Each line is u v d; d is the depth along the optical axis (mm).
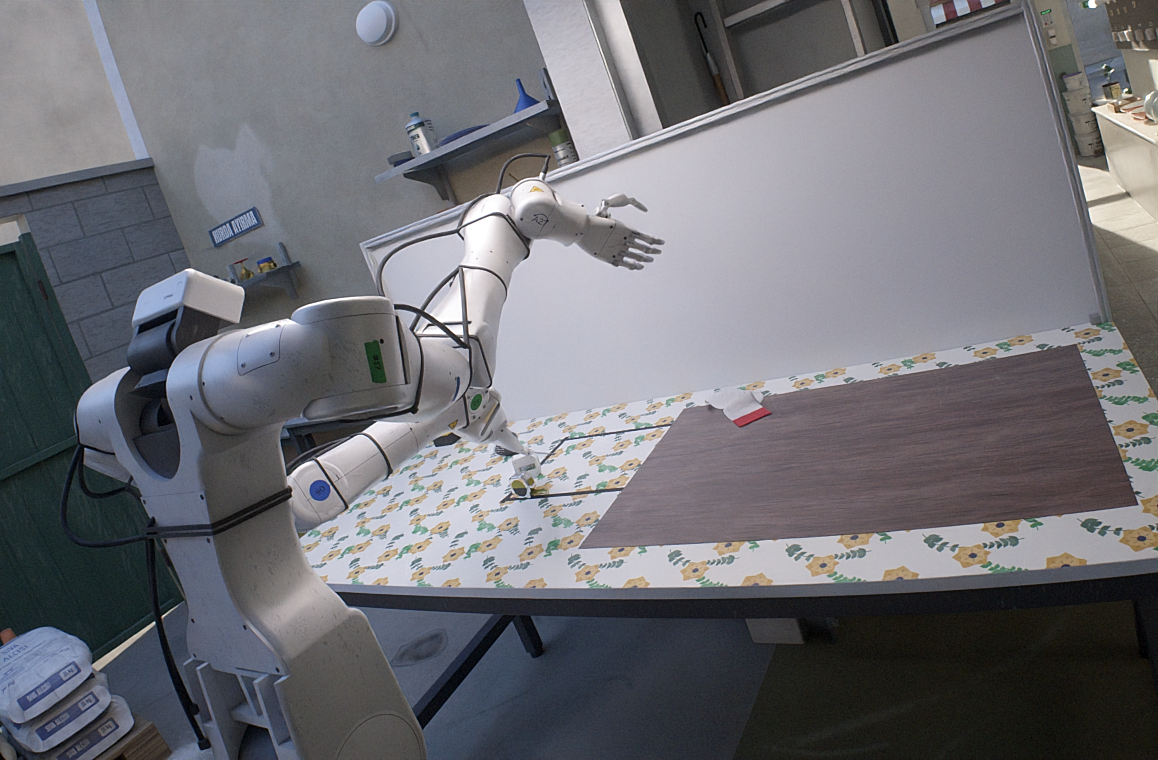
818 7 2004
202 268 3753
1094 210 4685
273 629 649
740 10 2104
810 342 1526
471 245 1052
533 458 1499
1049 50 6569
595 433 1642
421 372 683
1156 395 2288
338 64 2876
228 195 3460
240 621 650
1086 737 1230
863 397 1329
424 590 1192
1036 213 1269
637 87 1619
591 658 2049
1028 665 1465
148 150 3694
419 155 2588
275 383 580
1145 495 772
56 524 2933
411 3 2625
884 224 1392
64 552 2930
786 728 1553
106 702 2025
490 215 1079
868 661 1668
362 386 598
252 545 680
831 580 851
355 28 2781
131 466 696
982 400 1150
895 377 1366
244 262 3554
